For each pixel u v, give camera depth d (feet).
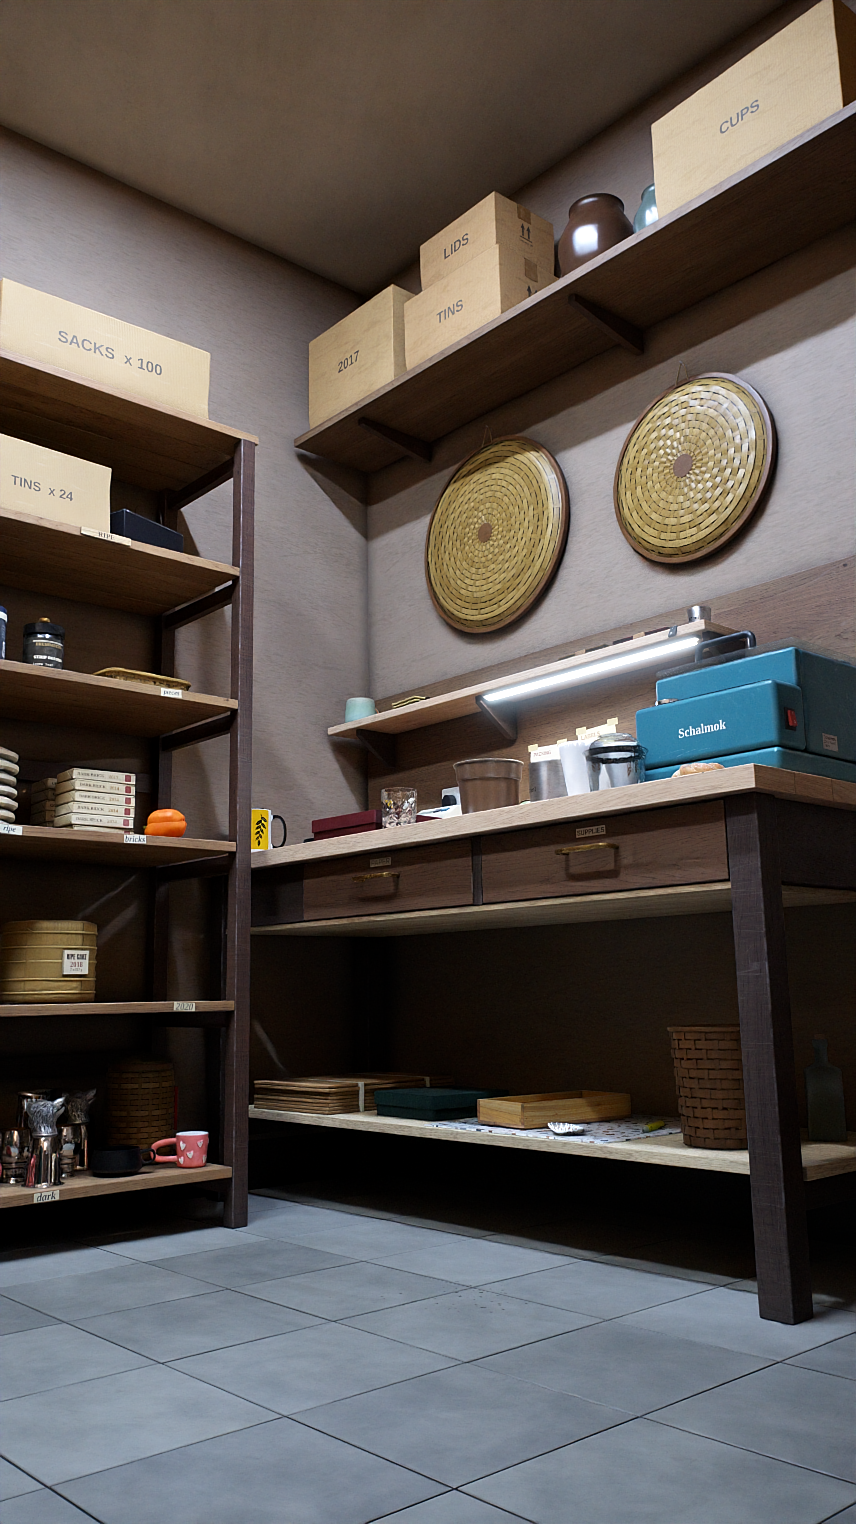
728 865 6.448
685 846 6.663
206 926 10.380
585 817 7.209
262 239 11.871
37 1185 7.834
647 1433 4.471
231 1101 8.749
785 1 9.122
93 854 9.079
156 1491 4.025
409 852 8.421
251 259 11.891
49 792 9.031
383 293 10.995
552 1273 7.032
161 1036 9.766
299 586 11.654
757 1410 4.692
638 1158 6.924
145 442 9.744
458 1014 10.549
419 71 9.746
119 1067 8.857
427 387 10.643
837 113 7.487
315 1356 5.502
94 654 10.067
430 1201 9.545
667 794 6.660
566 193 10.704
